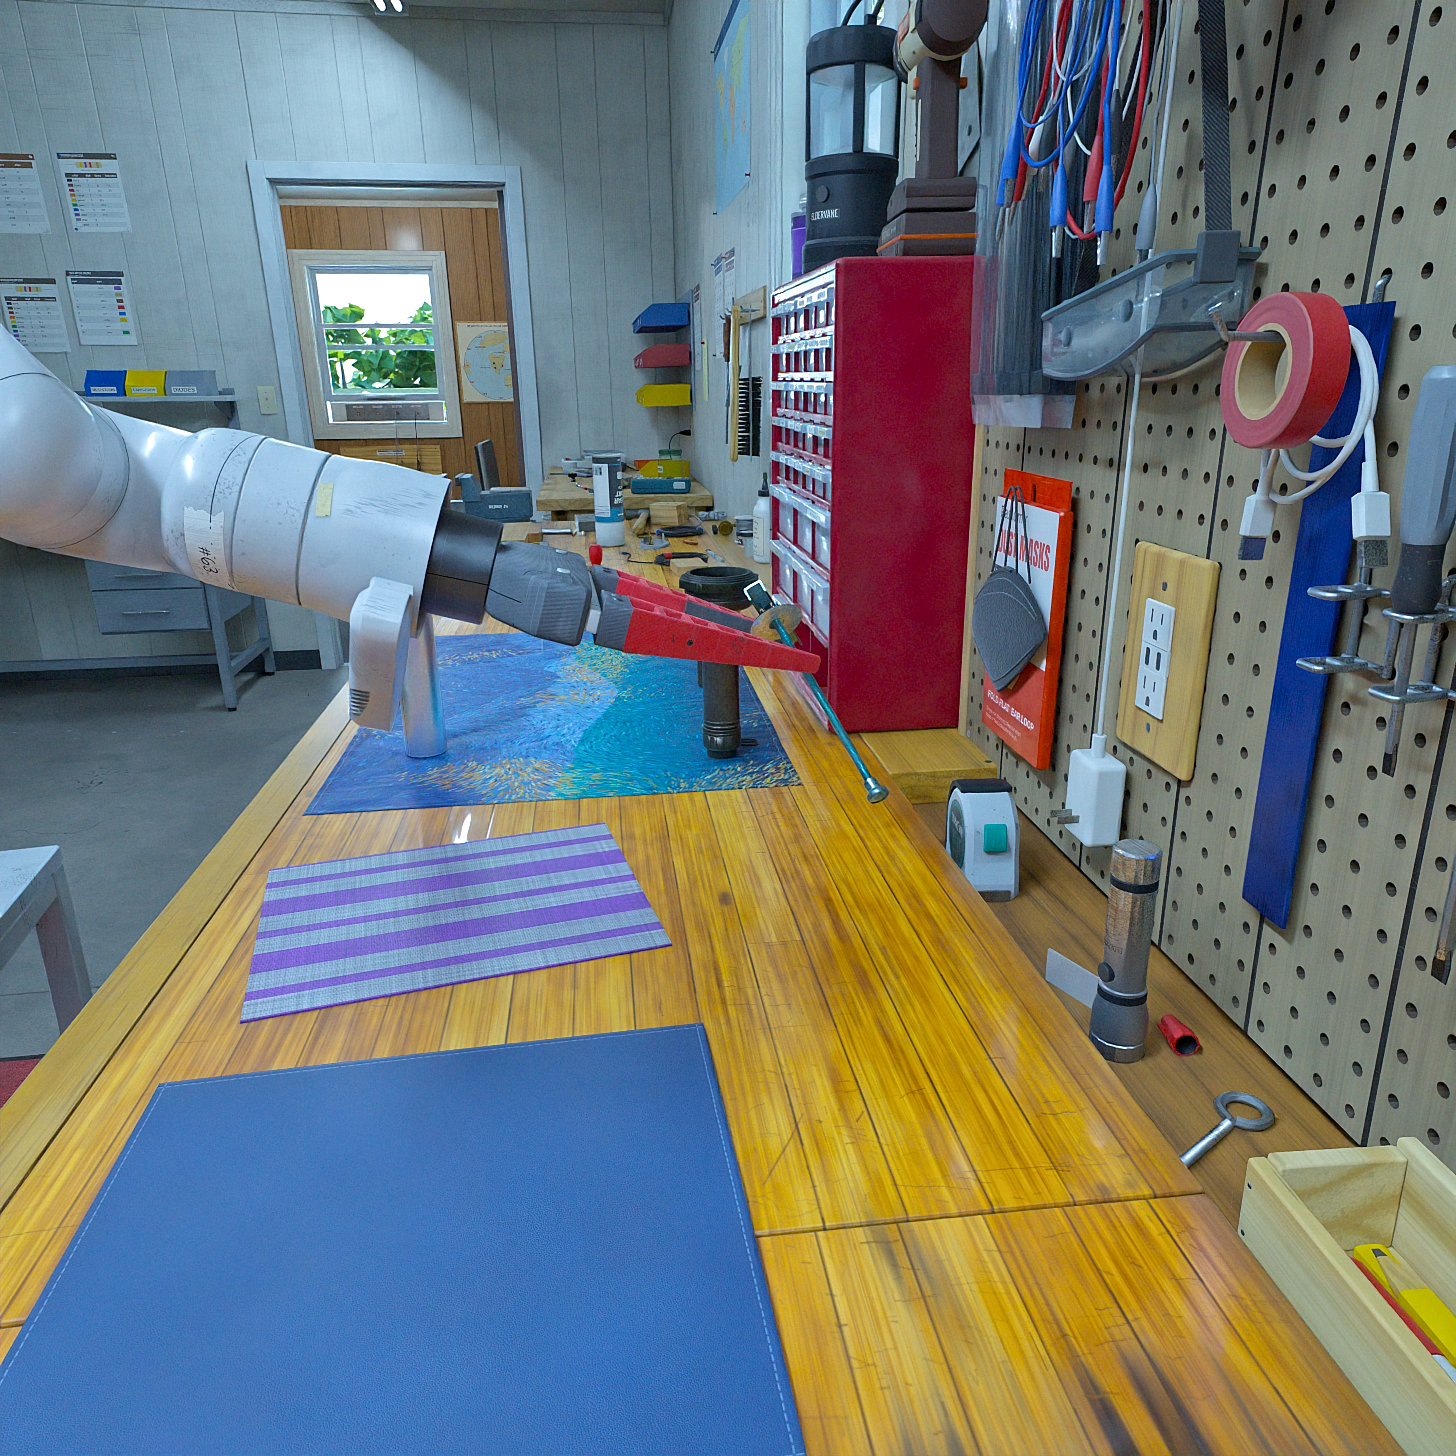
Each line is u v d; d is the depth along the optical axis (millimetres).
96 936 2648
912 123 1291
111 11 4198
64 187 4350
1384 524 493
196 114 4327
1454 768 485
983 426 1031
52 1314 445
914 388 1033
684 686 1322
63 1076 602
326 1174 516
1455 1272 469
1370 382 493
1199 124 657
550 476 4400
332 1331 433
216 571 462
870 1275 458
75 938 972
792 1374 415
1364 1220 499
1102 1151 528
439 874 829
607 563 2209
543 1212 489
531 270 4636
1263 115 597
